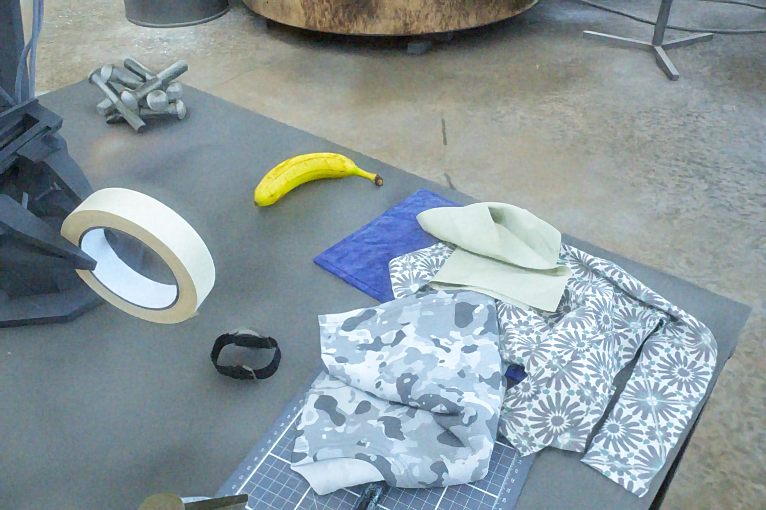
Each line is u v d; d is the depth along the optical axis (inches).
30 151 18.86
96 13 147.06
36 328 27.34
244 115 42.96
